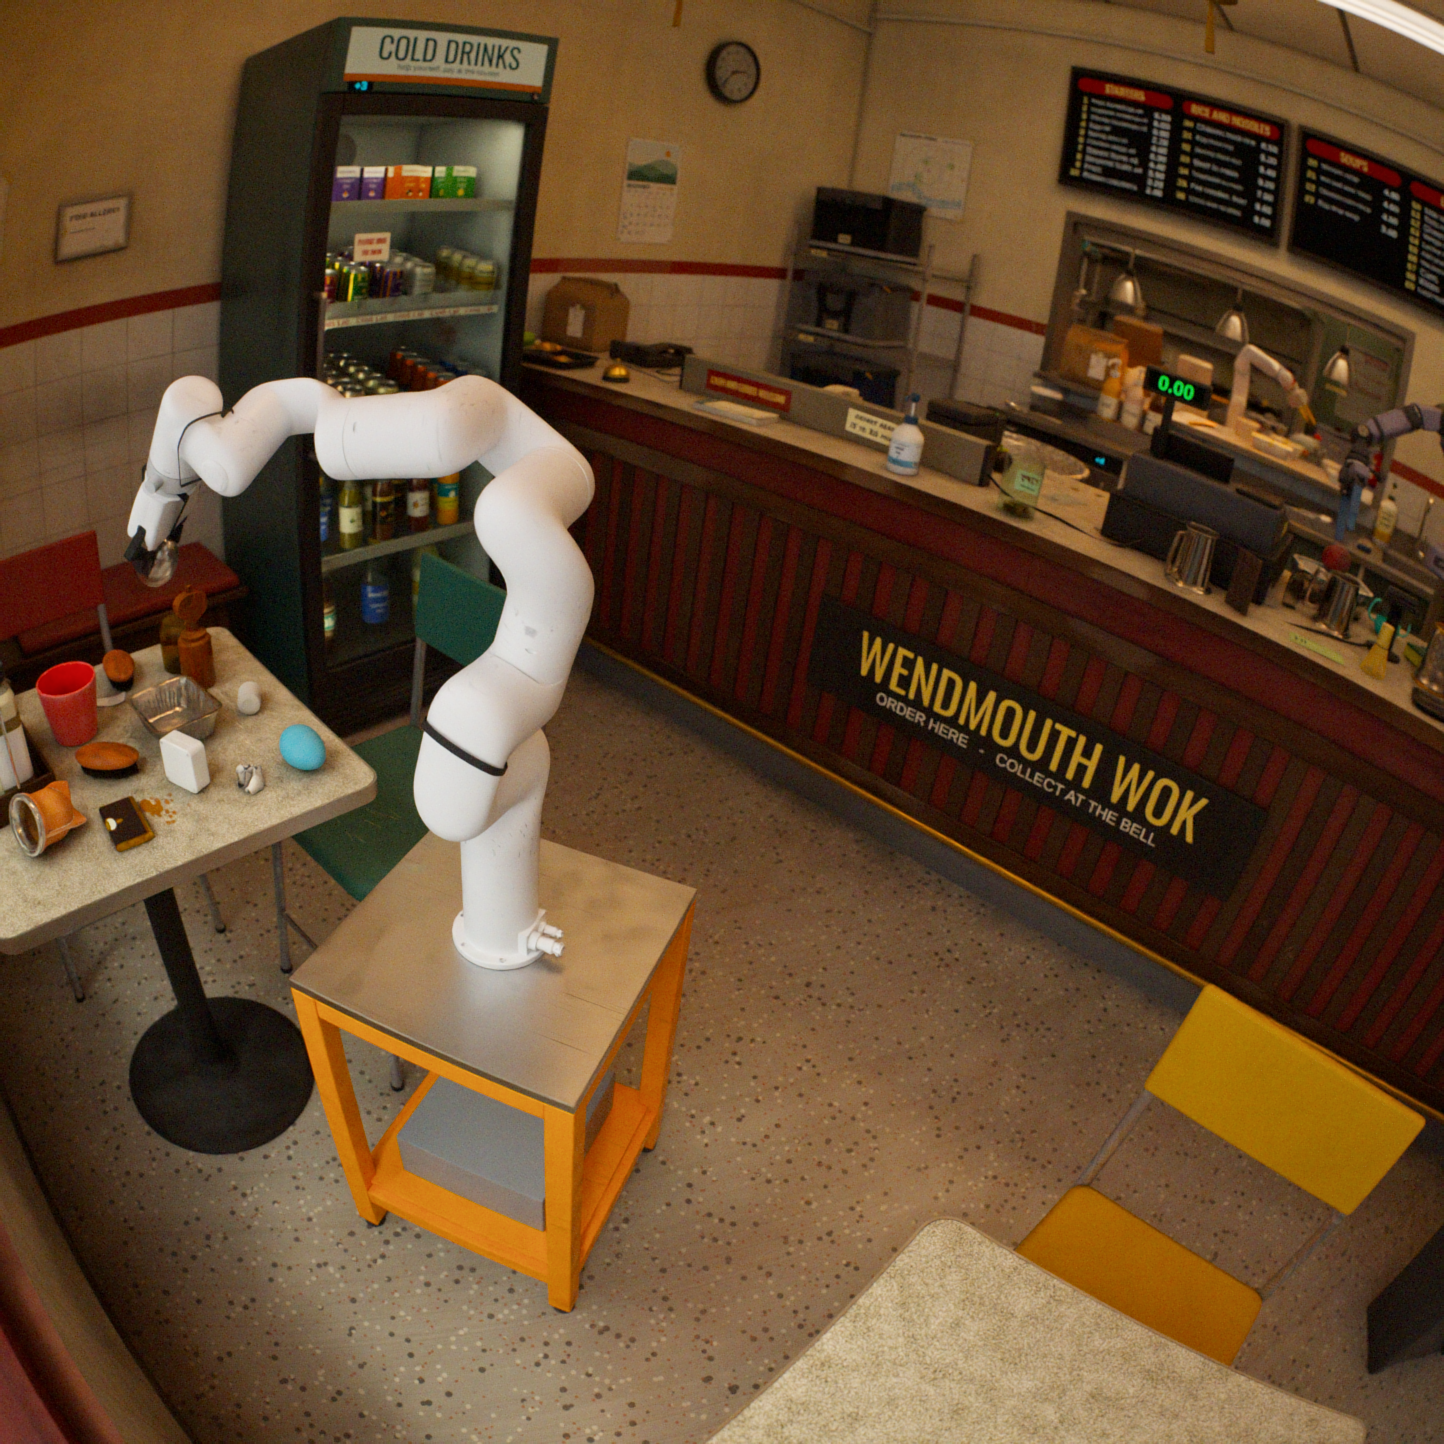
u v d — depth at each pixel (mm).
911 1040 1913
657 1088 1496
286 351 2052
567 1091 988
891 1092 1784
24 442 1996
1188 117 2885
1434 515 2815
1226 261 3106
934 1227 751
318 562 2287
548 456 908
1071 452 3418
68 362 2004
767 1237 1464
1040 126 3413
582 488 925
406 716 2763
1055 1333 642
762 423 2373
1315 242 2742
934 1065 1855
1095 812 2006
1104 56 3048
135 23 1560
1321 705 1590
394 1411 1055
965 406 2346
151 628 2245
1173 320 8241
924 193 3925
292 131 1802
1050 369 3885
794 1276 1396
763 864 2384
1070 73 3196
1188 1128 1703
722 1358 1241
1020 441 3274
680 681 2798
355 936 1141
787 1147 1645
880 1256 1440
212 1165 1378
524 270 2356
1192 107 2849
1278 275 2967
